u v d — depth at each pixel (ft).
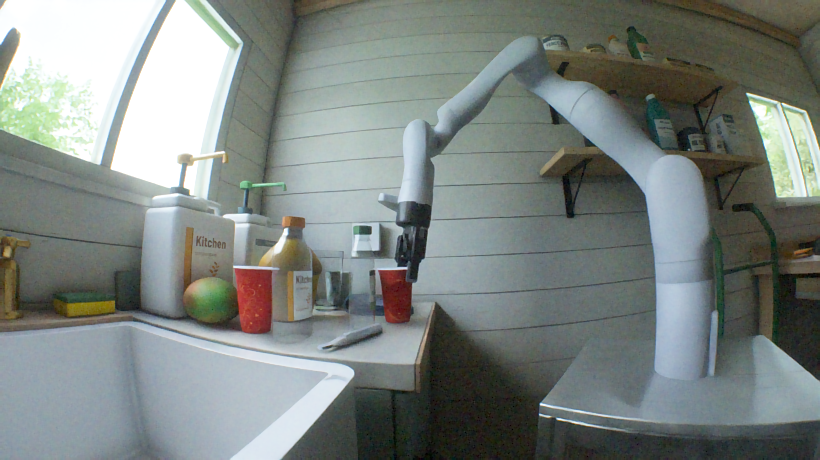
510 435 2.301
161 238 1.328
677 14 3.011
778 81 2.594
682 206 0.953
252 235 2.118
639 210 2.582
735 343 0.942
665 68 2.172
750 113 2.584
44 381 0.452
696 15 2.984
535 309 2.531
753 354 0.752
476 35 3.165
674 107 2.742
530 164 2.796
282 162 3.088
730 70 2.742
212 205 1.850
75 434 0.495
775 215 2.279
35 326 0.510
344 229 2.863
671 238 0.987
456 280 2.662
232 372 0.888
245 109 2.667
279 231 2.553
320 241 2.865
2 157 0.478
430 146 2.036
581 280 2.530
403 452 0.913
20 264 0.586
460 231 2.744
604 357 1.318
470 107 1.900
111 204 1.209
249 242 2.085
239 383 0.876
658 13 3.037
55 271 0.792
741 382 0.609
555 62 2.409
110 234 1.195
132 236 1.371
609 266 2.520
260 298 1.283
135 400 0.883
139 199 1.413
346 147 3.032
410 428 0.987
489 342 2.519
